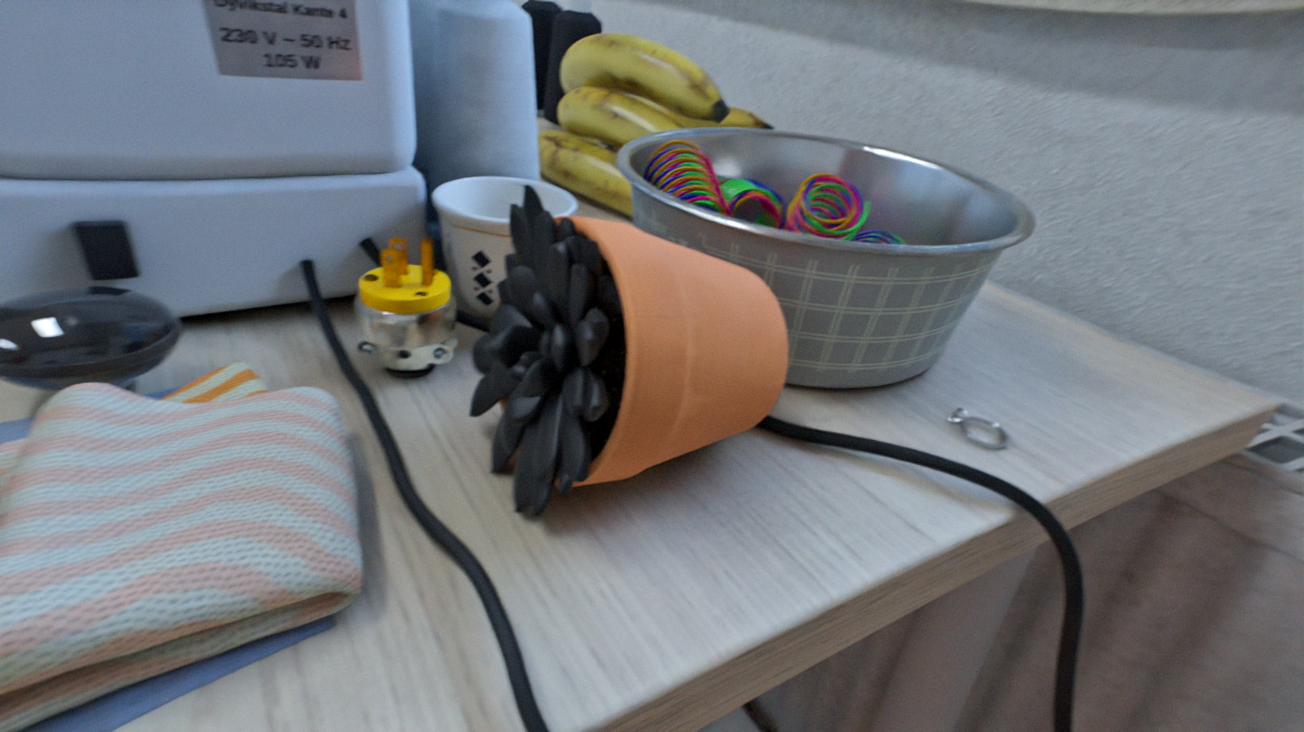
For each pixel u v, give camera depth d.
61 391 0.234
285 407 0.245
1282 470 0.396
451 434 0.276
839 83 0.727
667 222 0.323
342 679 0.186
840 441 0.289
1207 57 0.495
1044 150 0.577
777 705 0.799
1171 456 0.336
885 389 0.342
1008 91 0.592
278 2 0.283
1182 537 0.433
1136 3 0.483
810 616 0.221
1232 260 0.498
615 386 0.230
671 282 0.222
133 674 0.178
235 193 0.304
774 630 0.213
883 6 0.673
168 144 0.286
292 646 0.192
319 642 0.194
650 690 0.192
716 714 0.215
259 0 0.280
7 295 0.285
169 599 0.175
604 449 0.219
